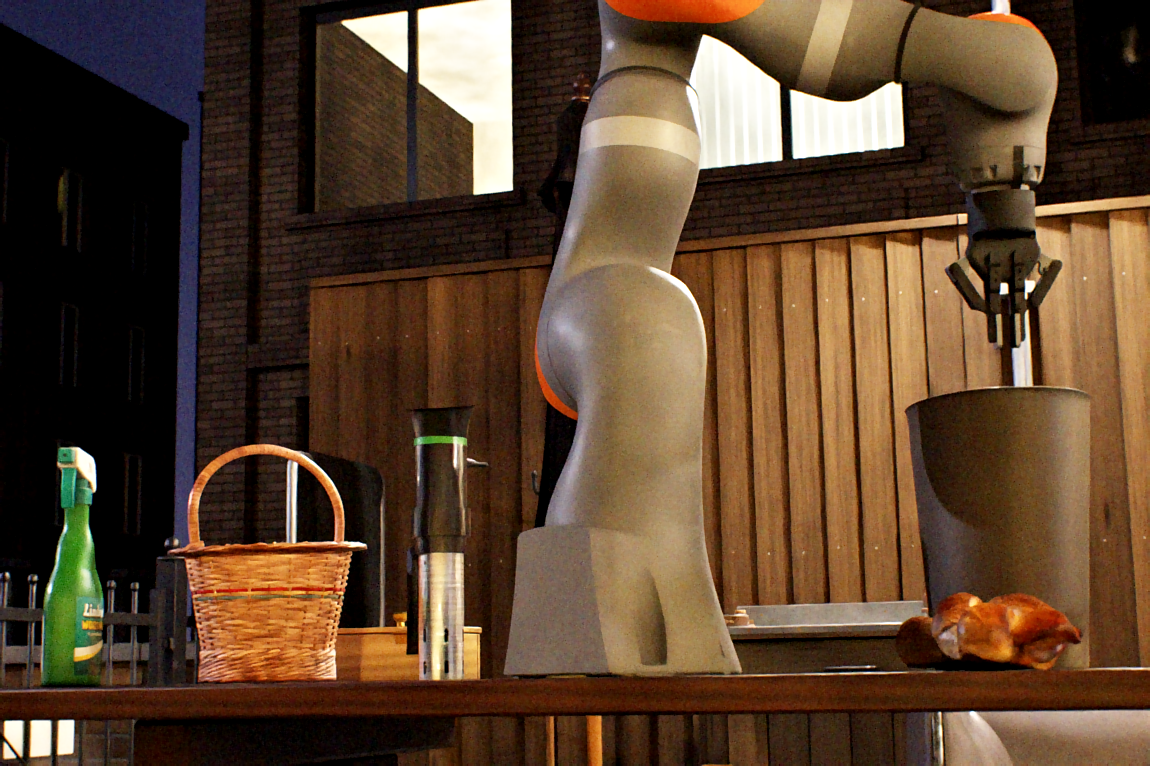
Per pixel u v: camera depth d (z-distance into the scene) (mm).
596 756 4540
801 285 4944
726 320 4999
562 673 1731
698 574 1811
